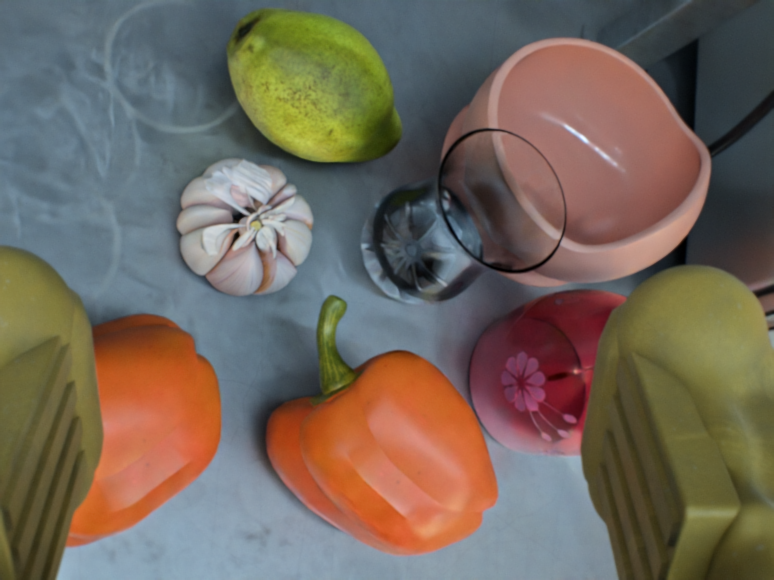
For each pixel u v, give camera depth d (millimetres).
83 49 408
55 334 105
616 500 106
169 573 376
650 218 488
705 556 85
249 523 396
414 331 451
